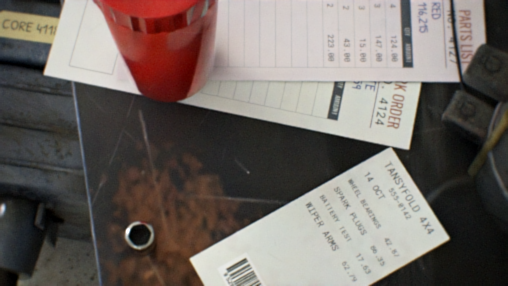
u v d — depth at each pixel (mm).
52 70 890
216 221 855
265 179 865
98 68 890
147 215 856
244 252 847
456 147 873
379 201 860
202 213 856
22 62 1504
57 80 1504
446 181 865
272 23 901
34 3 1519
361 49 894
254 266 844
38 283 1729
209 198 860
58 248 1746
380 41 896
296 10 904
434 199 861
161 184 863
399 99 884
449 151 872
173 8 706
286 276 842
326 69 889
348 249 848
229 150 871
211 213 857
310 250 848
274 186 863
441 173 867
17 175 1463
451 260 847
